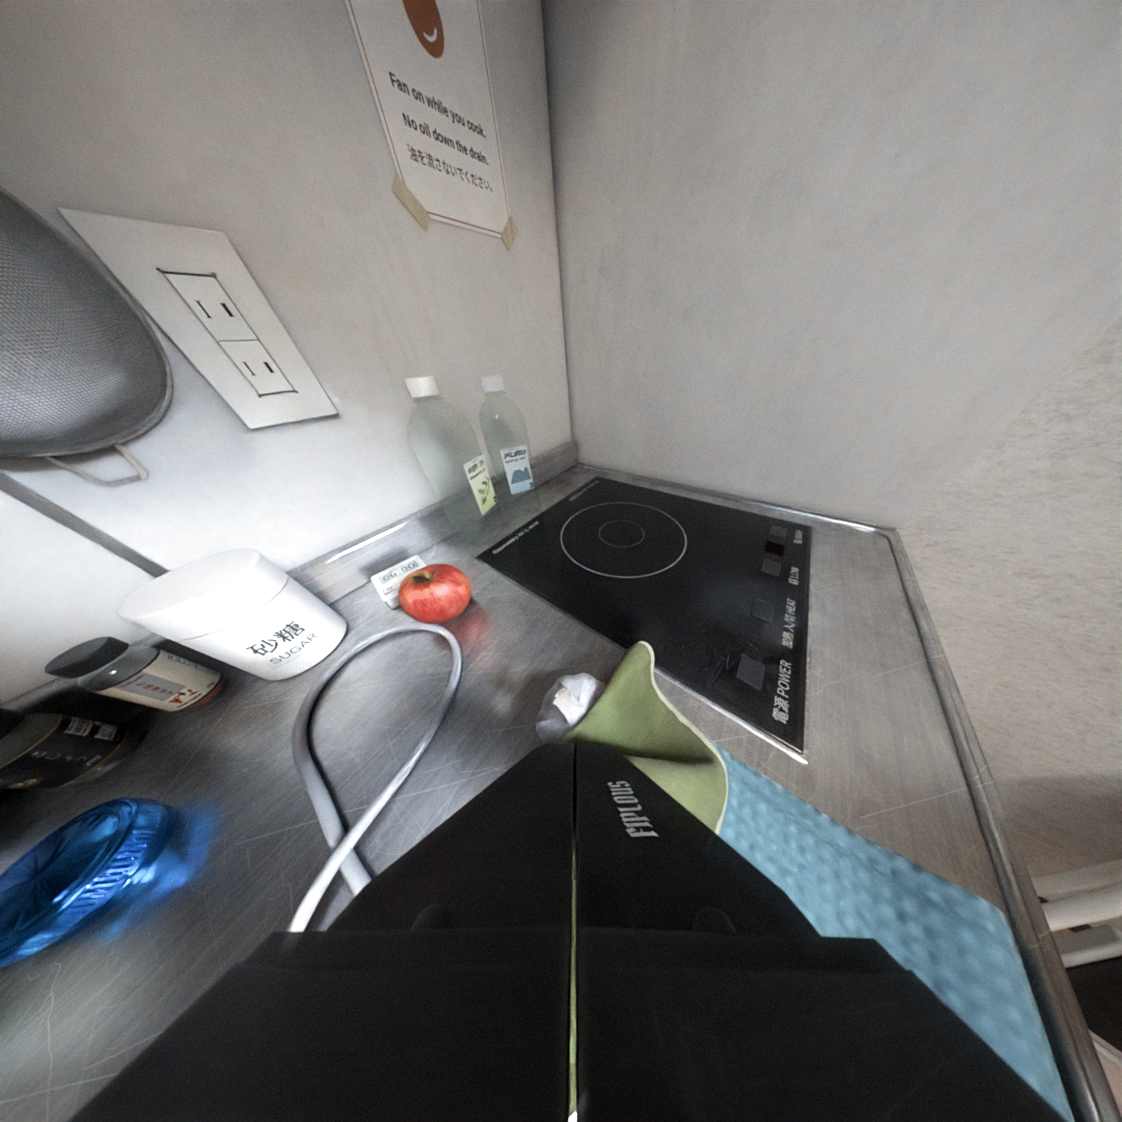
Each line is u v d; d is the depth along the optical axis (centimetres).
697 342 35.5
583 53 27.4
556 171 34.1
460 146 25.8
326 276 22.1
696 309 33.7
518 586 30.3
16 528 15.7
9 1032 10.9
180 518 20.5
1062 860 47.2
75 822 14.3
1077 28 15.8
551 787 6.4
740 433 38.6
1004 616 33.3
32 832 16.0
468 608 28.3
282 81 17.5
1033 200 19.1
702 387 38.2
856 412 30.5
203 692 21.0
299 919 12.1
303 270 21.0
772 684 19.9
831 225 24.6
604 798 6.0
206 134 16.1
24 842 15.6
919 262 23.1
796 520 37.5
